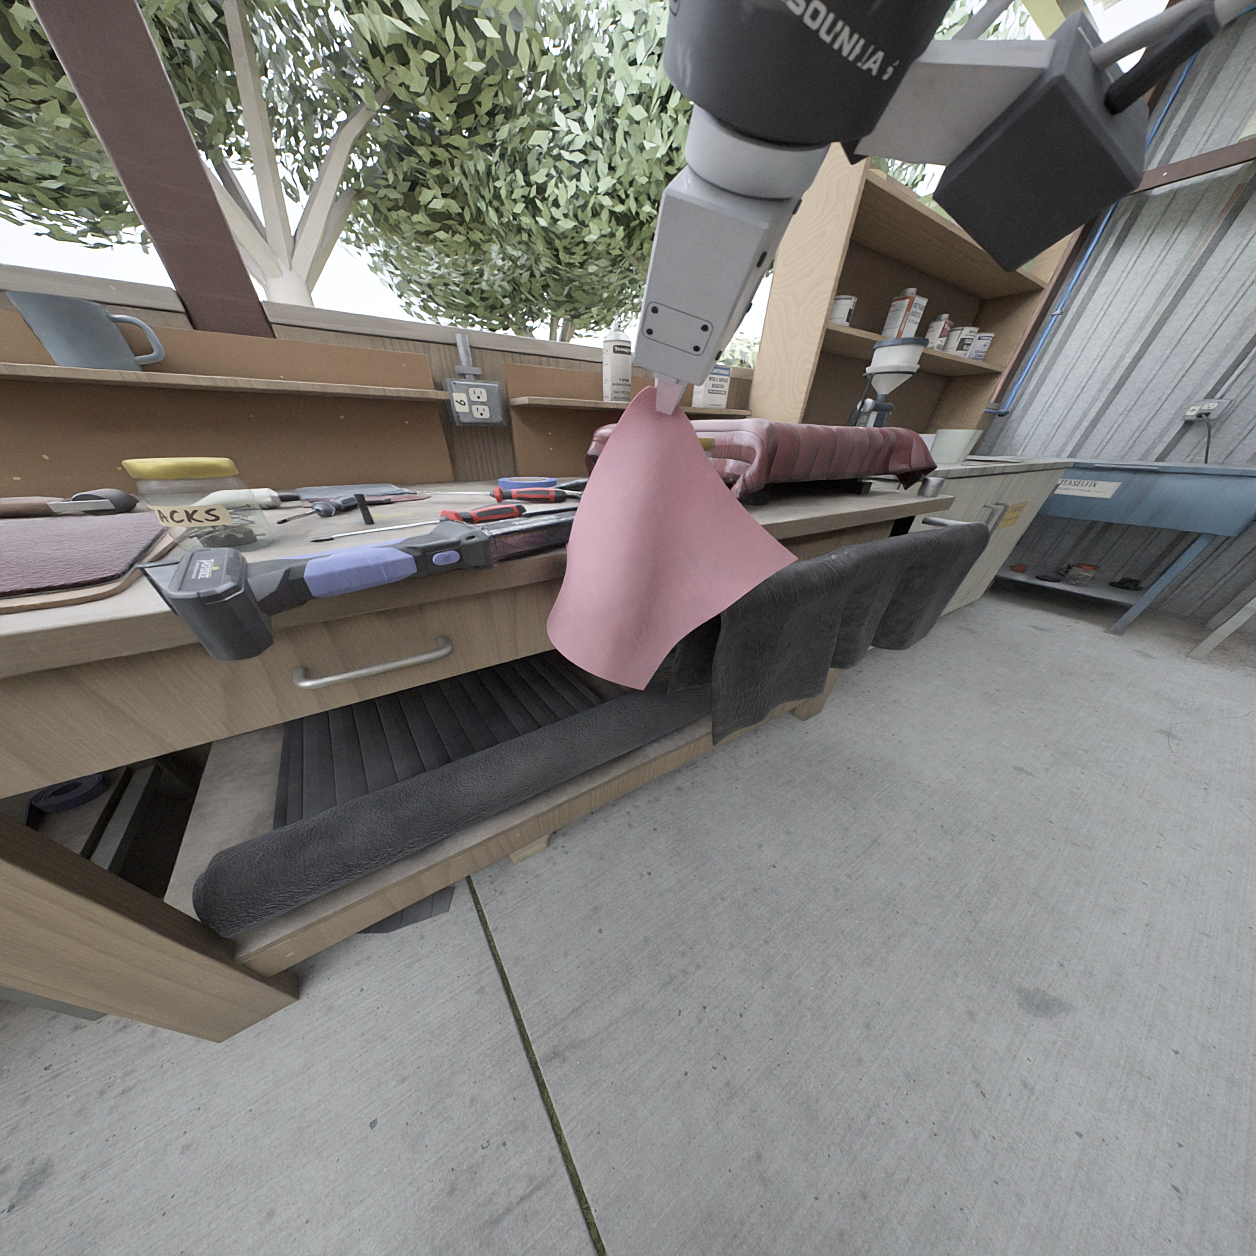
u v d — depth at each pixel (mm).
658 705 829
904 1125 500
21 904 331
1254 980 641
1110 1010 604
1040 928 704
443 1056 548
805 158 144
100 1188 449
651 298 190
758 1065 545
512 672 1074
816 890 757
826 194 906
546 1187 454
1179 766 1064
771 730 1168
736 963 650
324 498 615
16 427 567
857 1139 489
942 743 1130
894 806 933
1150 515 1586
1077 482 1711
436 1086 523
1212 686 1419
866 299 1266
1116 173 117
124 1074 528
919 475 808
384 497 634
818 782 995
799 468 626
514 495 642
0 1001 593
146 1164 464
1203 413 1679
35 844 334
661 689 875
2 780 269
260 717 337
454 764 675
